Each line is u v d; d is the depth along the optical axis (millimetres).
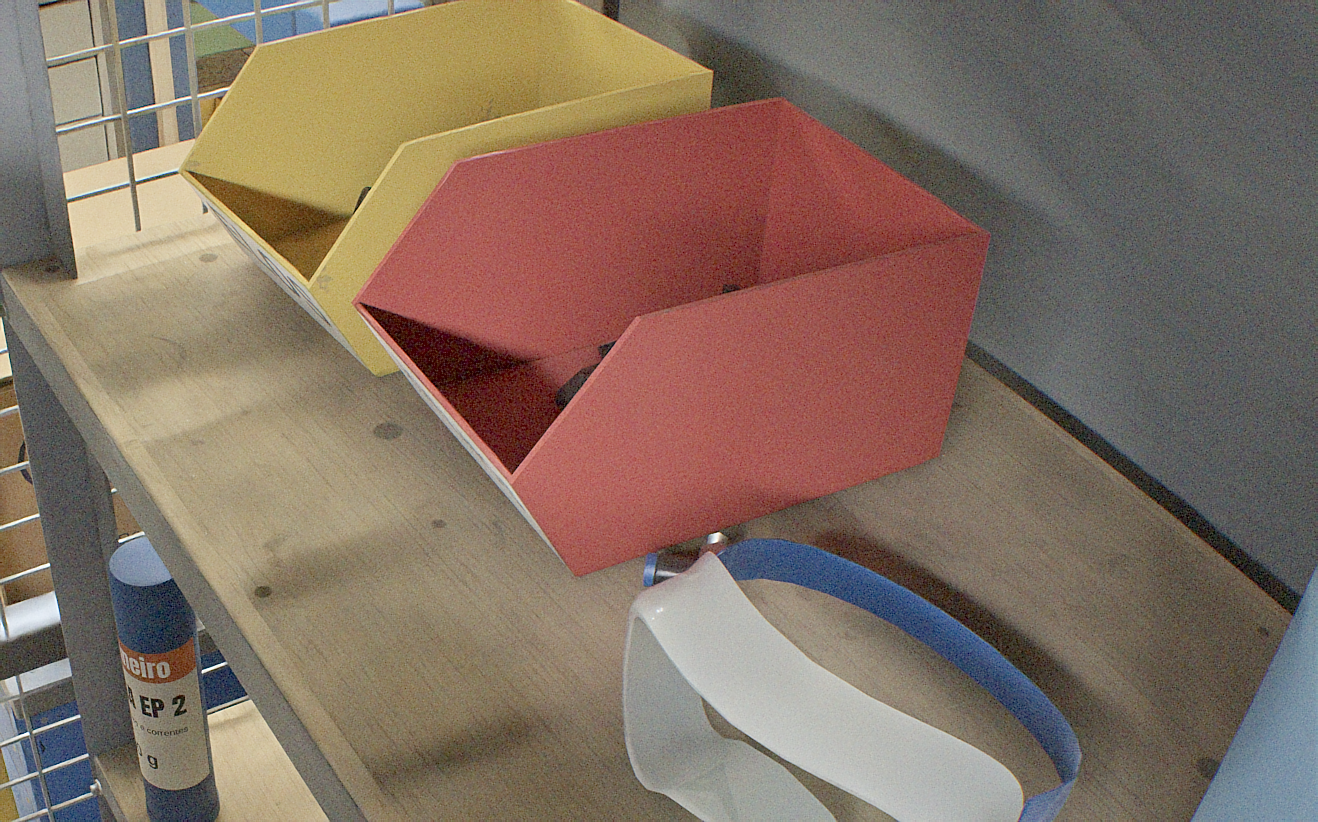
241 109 786
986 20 687
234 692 1580
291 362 765
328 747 570
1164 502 686
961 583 610
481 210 671
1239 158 571
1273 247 571
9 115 805
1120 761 530
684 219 716
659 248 722
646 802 538
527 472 574
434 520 665
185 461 709
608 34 779
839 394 613
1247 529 637
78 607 1045
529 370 730
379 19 788
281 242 841
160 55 1655
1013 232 726
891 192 635
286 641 614
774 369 589
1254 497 627
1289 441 597
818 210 691
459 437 671
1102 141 646
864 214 658
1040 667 570
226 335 789
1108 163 648
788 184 706
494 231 681
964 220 595
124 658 975
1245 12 538
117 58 941
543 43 837
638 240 714
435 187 658
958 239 583
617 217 701
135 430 731
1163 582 601
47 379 829
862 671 577
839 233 681
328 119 813
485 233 680
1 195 834
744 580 622
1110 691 557
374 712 582
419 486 683
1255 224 576
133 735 1145
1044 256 711
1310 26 509
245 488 691
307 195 838
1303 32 514
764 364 585
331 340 778
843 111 817
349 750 568
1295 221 554
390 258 670
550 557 641
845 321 587
